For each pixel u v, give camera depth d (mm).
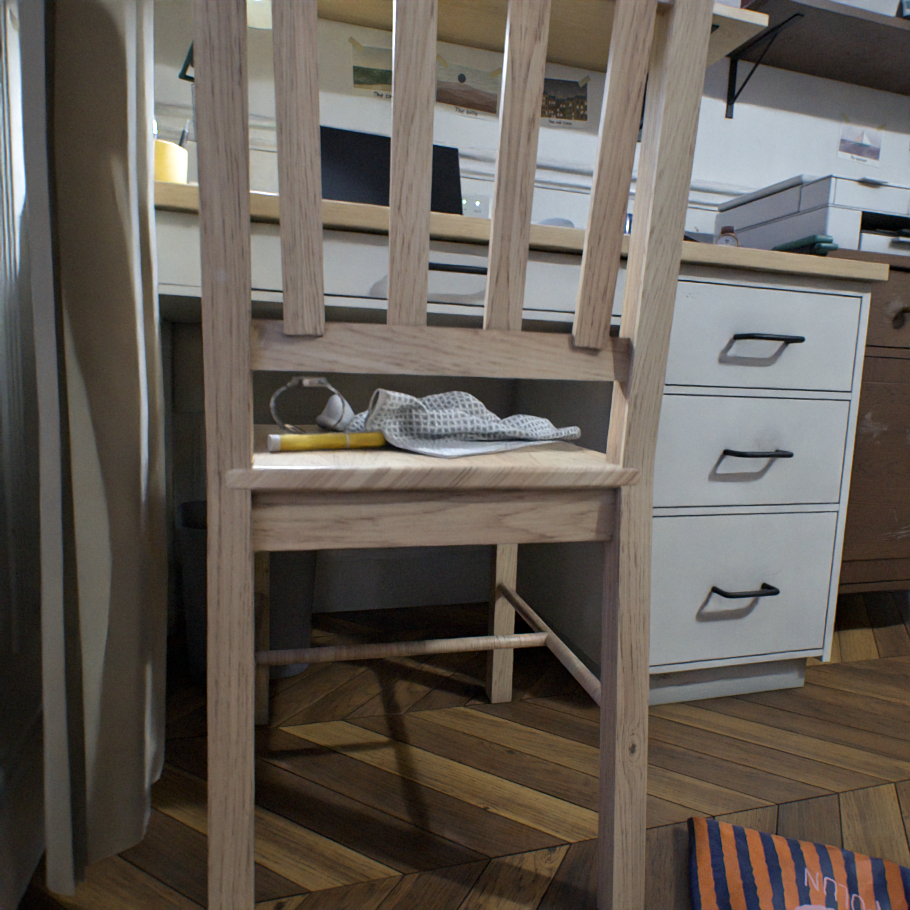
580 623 1150
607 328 576
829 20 1398
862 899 667
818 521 1092
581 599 1146
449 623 1407
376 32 1337
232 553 530
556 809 809
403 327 532
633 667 621
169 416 1234
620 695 619
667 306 582
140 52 608
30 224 477
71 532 525
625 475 609
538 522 606
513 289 548
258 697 970
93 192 520
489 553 1541
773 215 1354
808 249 1094
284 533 552
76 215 513
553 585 1258
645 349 587
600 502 619
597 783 865
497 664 1055
